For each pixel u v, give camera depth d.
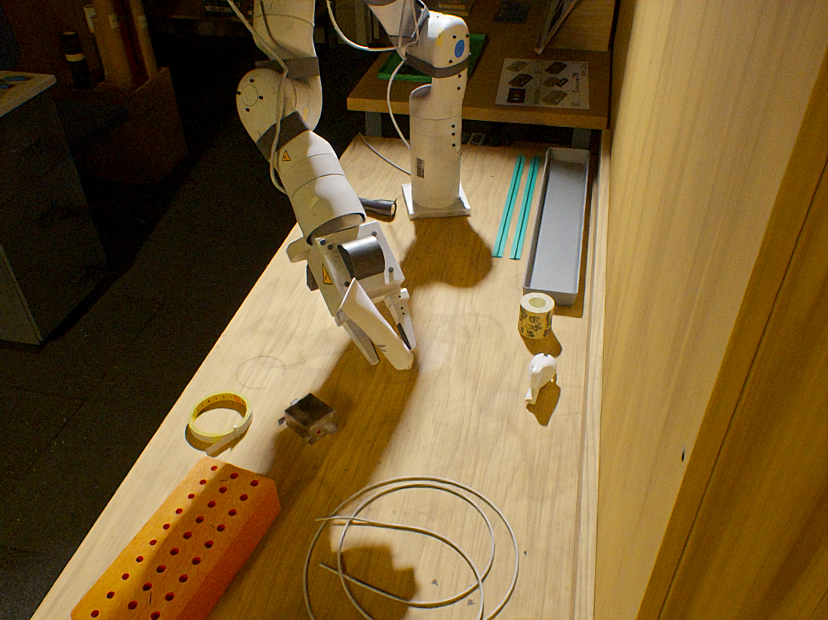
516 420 0.942
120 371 2.295
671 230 0.505
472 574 0.770
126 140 3.137
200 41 4.805
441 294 1.157
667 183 0.556
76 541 1.808
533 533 0.808
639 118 0.873
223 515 0.772
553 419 0.942
